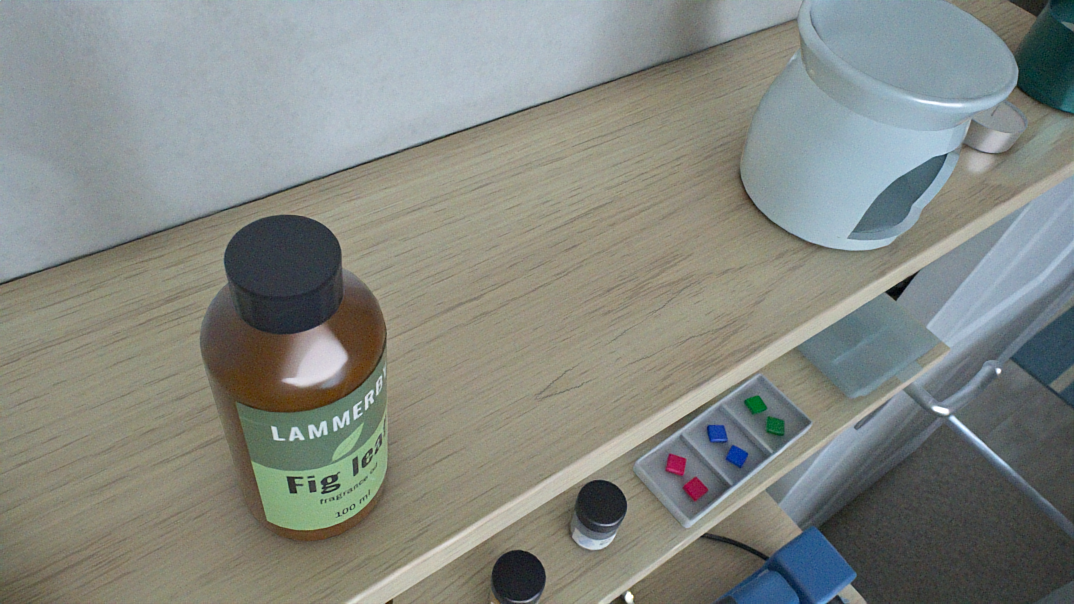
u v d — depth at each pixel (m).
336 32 0.327
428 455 0.290
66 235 0.318
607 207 0.389
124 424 0.282
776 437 0.650
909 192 0.410
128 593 0.247
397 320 0.328
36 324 0.304
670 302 0.354
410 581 0.273
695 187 0.407
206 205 0.349
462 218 0.370
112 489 0.267
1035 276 1.035
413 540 0.269
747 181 0.401
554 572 0.555
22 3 0.251
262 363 0.197
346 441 0.223
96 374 0.293
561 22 0.403
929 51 0.374
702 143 0.432
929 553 1.893
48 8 0.257
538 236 0.370
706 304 0.356
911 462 2.052
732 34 0.503
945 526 1.946
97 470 0.270
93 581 0.248
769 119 0.377
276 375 0.197
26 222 0.304
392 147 0.392
